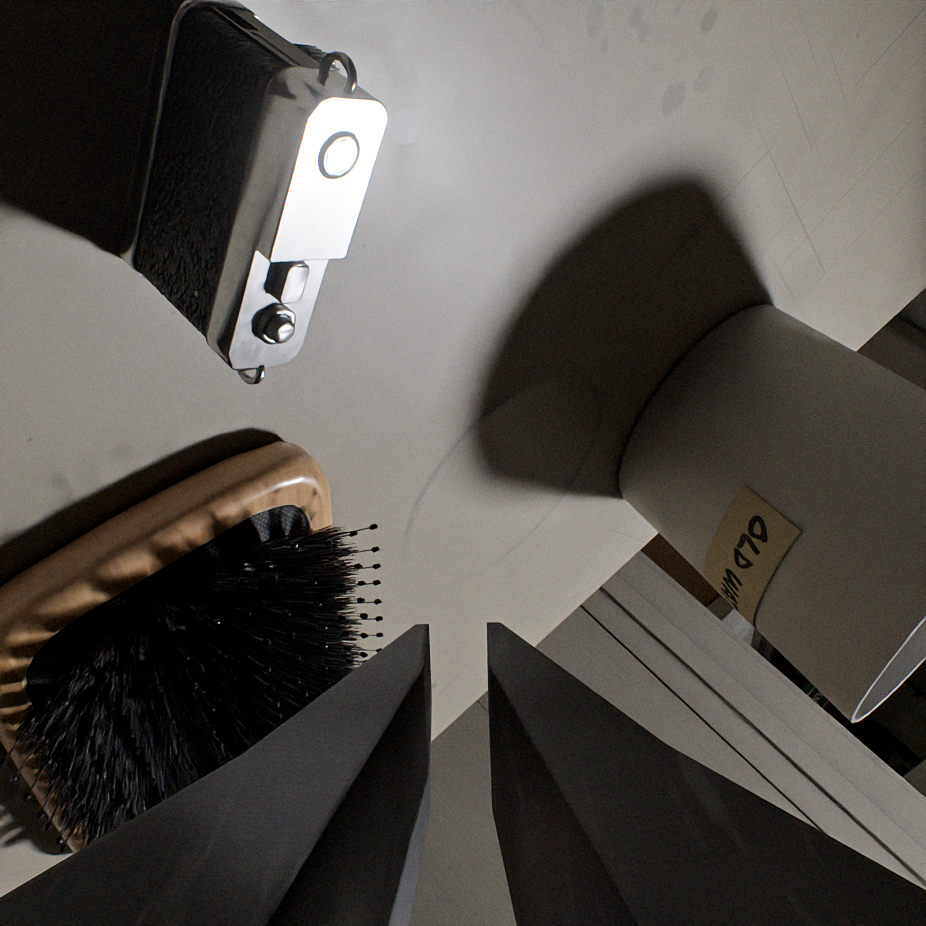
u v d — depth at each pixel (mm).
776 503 325
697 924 55
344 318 223
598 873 64
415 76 195
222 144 149
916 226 434
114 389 192
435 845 1541
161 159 160
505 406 293
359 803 77
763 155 306
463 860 1524
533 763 83
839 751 1557
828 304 419
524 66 214
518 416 301
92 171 162
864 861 62
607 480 374
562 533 376
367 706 91
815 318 419
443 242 230
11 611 196
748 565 335
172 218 161
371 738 83
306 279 156
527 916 93
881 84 331
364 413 249
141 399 198
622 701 1595
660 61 244
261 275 152
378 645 330
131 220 168
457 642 371
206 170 153
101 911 58
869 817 1494
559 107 229
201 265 158
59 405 185
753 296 363
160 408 202
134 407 198
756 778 1508
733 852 63
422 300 238
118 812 238
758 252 344
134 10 151
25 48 144
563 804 72
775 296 377
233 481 216
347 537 278
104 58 152
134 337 187
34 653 201
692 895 58
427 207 220
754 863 62
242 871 62
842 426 323
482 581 354
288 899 60
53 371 180
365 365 238
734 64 266
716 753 1534
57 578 199
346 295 219
